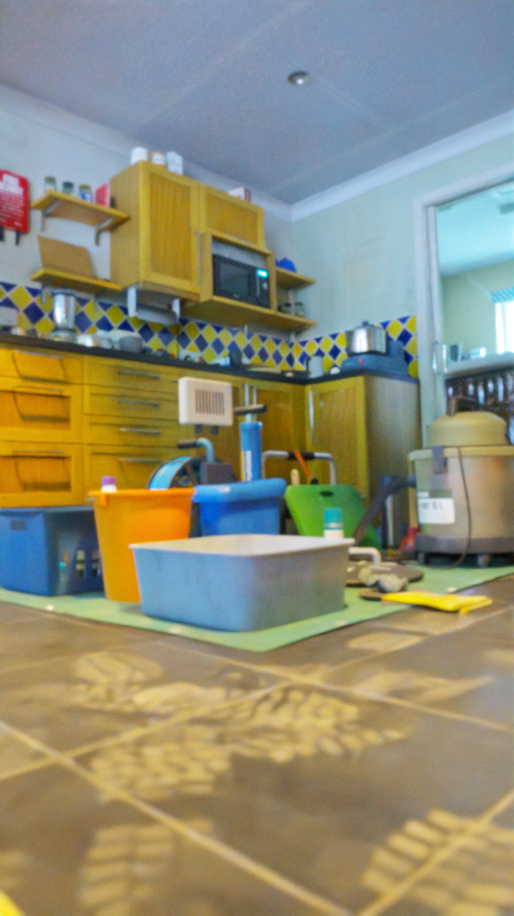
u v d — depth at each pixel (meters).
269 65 3.207
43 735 0.586
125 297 3.865
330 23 2.913
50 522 1.389
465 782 0.469
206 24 2.901
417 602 1.164
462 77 3.326
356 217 4.524
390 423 3.874
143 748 0.552
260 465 1.993
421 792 0.456
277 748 0.546
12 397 2.721
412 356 4.183
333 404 3.885
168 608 1.112
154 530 1.302
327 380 3.898
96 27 2.894
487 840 0.389
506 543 1.668
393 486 1.980
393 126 3.790
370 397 3.743
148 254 3.593
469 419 1.729
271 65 3.207
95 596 1.390
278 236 4.856
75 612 1.200
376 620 1.070
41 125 3.524
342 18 2.881
